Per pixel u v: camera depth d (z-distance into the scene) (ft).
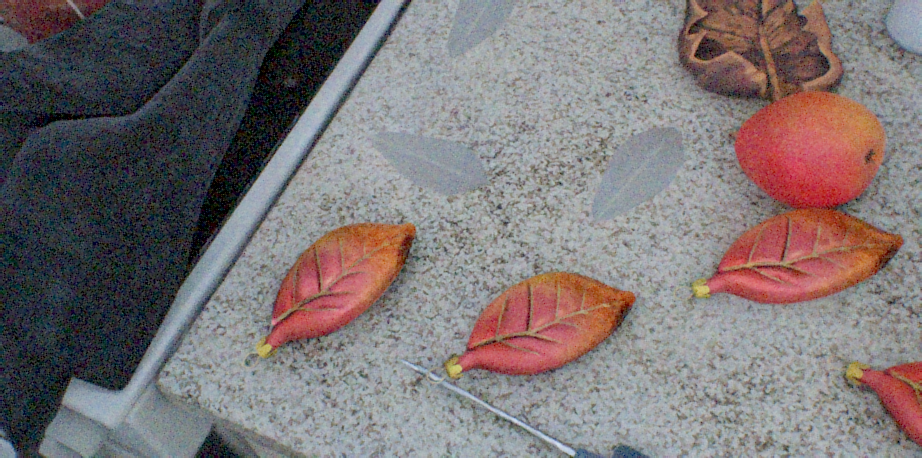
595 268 1.776
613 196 1.871
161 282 1.753
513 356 1.606
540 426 1.602
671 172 1.892
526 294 1.663
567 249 1.806
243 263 1.844
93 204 1.672
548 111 2.015
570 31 2.150
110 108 1.769
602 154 1.935
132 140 1.688
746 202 1.838
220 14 1.871
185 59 1.896
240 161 1.968
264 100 2.065
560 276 1.687
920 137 1.898
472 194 1.900
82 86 1.739
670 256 1.779
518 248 1.815
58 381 1.677
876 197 1.822
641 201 1.857
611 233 1.820
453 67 2.113
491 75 2.089
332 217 1.893
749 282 1.661
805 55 2.003
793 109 1.694
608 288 1.673
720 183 1.869
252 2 1.885
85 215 1.677
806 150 1.651
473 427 1.610
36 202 1.678
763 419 1.581
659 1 2.183
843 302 1.697
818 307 1.694
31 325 1.712
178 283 1.773
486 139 1.982
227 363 1.719
